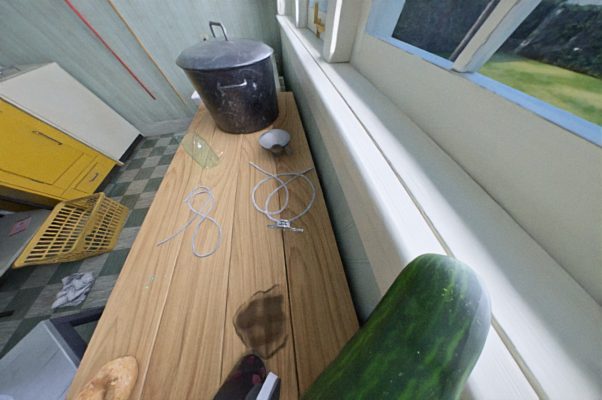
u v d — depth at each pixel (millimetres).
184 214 381
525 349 71
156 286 289
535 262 95
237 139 558
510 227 109
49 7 971
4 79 951
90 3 993
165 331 250
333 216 419
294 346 255
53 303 858
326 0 427
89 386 194
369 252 195
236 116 495
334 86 263
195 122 633
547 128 92
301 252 328
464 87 134
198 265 312
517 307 81
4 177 894
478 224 111
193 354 234
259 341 243
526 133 102
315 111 377
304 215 379
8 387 319
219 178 450
